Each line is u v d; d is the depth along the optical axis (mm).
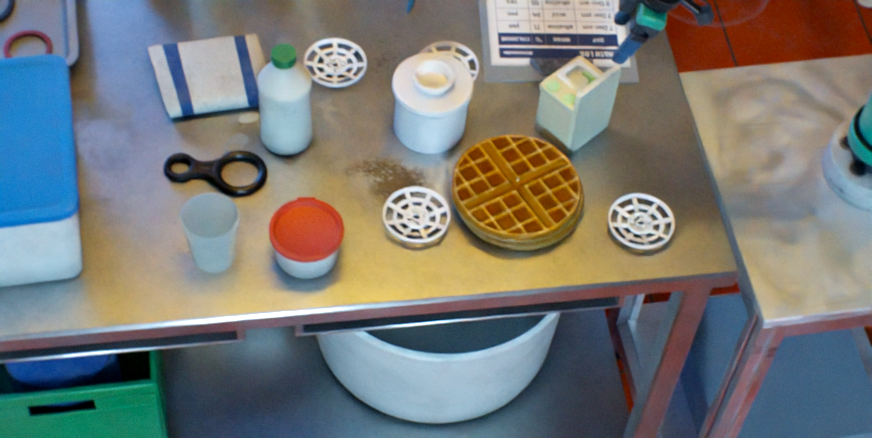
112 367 2430
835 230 2165
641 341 2807
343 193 2080
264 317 1961
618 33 2280
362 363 2477
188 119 2137
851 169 2171
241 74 2152
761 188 2201
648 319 2837
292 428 2573
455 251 2036
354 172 2102
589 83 2088
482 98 2195
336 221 1985
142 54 2201
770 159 2233
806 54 3462
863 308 2090
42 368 2380
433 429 2589
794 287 2103
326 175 2096
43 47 2193
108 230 2018
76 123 2119
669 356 2247
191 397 2594
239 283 1983
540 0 2309
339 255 2020
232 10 2263
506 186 2060
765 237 2150
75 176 1869
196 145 2111
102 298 1956
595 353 2699
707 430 2372
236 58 2169
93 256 1993
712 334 2707
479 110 2182
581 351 2699
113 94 2154
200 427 2563
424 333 2695
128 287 1969
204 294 1970
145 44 2213
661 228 2070
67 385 2366
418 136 2101
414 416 2561
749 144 2248
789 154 2241
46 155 1888
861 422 2622
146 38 2220
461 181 2057
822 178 2219
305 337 2679
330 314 1978
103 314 1943
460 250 2037
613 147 2158
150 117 2134
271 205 2060
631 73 2237
